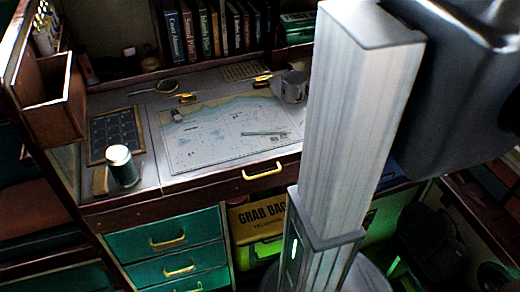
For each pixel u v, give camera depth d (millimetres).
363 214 659
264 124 1099
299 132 1070
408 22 454
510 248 1039
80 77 844
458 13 376
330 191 579
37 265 1133
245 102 1178
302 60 1595
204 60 1332
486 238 1094
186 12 1171
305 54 1453
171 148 1034
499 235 1075
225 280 1416
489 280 1115
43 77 816
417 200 1562
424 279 1267
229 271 1389
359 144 503
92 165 988
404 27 419
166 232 1056
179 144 1045
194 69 1313
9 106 618
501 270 1071
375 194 1320
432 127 454
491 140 449
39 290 1273
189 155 1012
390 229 1610
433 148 461
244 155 1008
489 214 1132
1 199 1136
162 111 1155
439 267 1147
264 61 1357
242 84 1257
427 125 464
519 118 389
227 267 1340
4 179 1203
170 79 1275
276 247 1474
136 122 1112
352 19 433
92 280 1335
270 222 1406
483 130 425
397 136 540
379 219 1487
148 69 1275
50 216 1088
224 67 1323
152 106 1181
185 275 1283
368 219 1423
